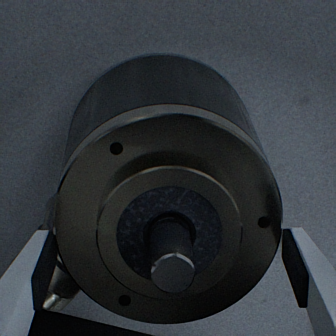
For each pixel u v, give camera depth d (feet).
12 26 0.798
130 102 0.685
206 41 0.818
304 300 0.628
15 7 0.788
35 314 0.945
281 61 0.832
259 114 0.861
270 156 0.886
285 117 0.864
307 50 0.827
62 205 0.678
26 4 0.787
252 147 0.663
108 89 0.753
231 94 0.782
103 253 0.680
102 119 0.682
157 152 0.659
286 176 0.899
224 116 0.679
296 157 0.888
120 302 0.731
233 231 0.677
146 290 0.700
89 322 0.967
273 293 0.974
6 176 0.882
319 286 0.588
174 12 0.801
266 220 0.708
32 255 0.650
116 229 0.670
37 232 0.704
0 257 0.931
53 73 0.826
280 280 0.965
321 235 0.938
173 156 0.662
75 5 0.791
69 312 0.973
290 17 0.808
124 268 0.688
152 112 0.649
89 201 0.677
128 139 0.652
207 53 0.824
